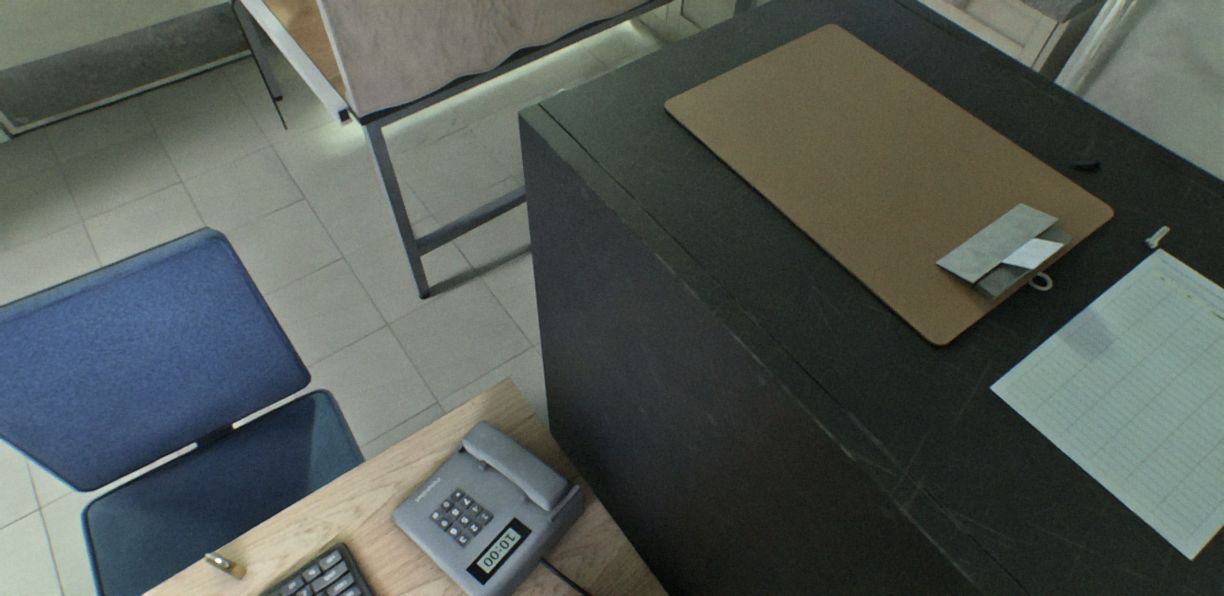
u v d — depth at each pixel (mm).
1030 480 458
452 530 957
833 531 532
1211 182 618
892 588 500
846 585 557
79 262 2185
